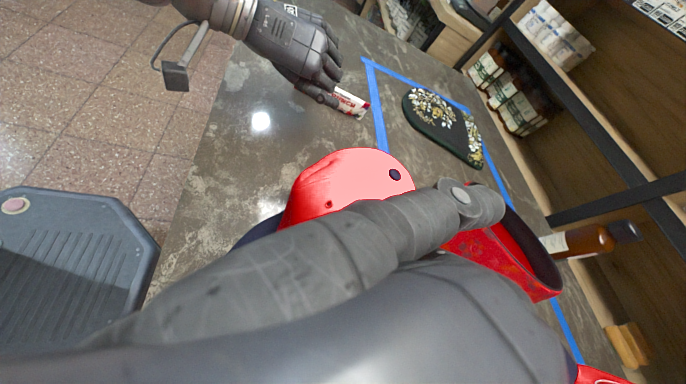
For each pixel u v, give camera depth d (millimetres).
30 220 548
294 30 267
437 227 59
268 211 291
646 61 777
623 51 836
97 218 608
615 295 744
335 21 646
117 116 987
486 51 1069
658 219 520
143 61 1172
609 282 770
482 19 1138
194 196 260
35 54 953
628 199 558
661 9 567
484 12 1240
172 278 217
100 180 852
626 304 726
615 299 730
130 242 616
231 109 340
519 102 977
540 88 911
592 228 398
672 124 704
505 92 993
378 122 498
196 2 223
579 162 901
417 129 561
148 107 1069
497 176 638
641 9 600
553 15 846
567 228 743
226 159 299
